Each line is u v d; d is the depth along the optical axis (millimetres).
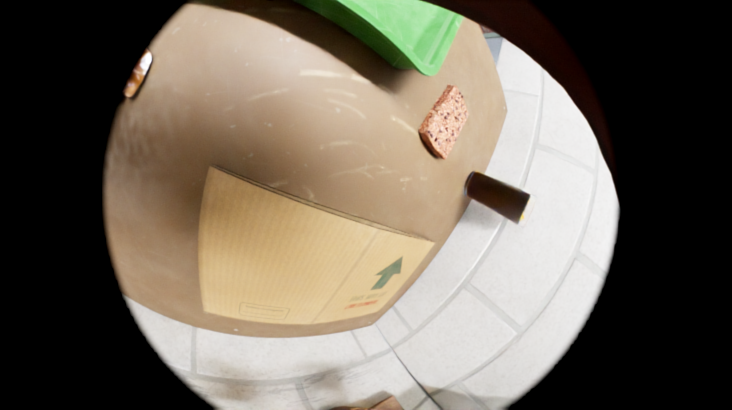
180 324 103
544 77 202
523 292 183
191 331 112
